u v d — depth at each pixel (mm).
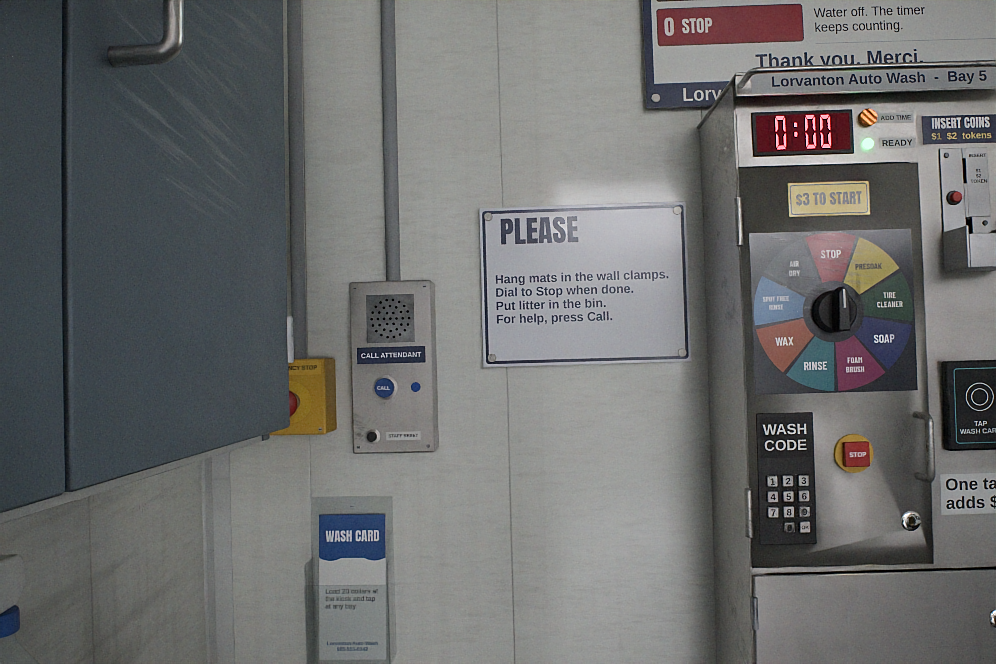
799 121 888
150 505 921
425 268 1091
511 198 1088
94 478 337
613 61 1085
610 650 1065
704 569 1062
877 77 858
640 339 1066
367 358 1040
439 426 1085
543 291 1074
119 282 363
